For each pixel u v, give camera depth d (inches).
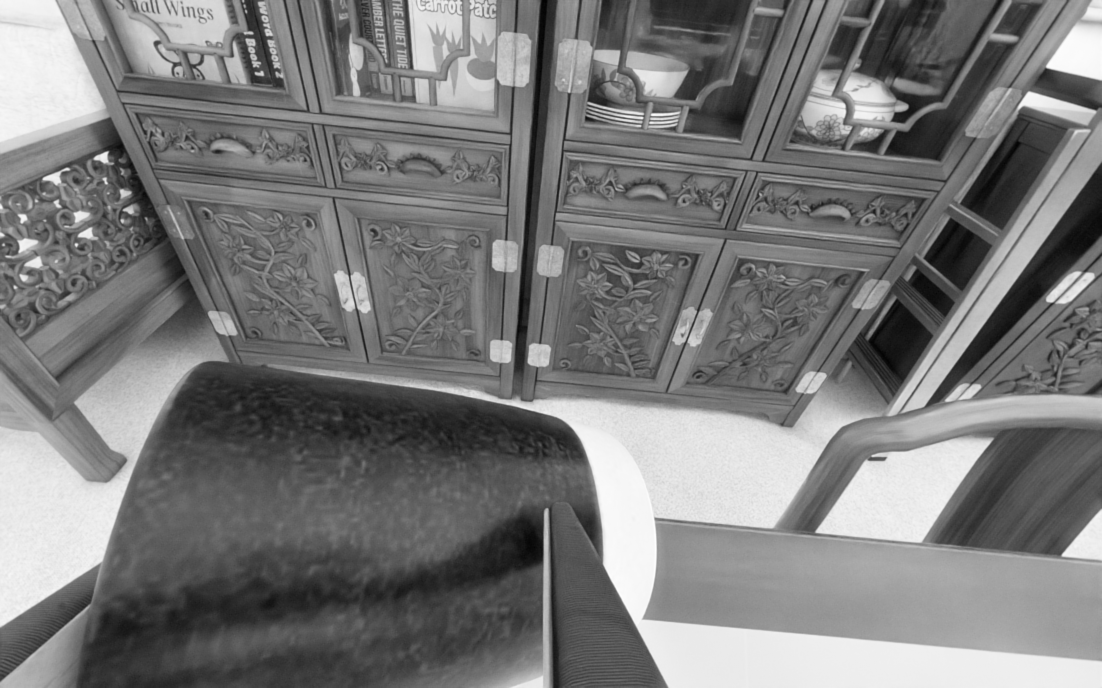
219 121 36.81
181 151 38.88
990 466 17.87
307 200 40.86
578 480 4.08
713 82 33.47
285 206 41.34
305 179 39.57
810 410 59.81
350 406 3.65
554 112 35.11
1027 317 44.54
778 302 45.53
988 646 9.44
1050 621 9.94
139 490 2.66
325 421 3.42
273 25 32.41
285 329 51.39
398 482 3.31
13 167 33.50
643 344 50.04
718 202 39.03
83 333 40.62
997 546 19.73
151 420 49.71
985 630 9.68
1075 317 44.36
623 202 39.71
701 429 55.66
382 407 3.78
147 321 46.48
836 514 48.27
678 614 9.39
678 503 47.61
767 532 10.96
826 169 36.83
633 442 53.21
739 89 46.16
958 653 8.97
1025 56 31.27
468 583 3.28
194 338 59.97
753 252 41.83
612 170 37.79
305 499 3.00
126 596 2.48
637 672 2.10
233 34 33.07
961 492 18.75
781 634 8.95
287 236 43.42
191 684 2.59
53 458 45.31
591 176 38.41
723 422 56.85
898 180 37.02
